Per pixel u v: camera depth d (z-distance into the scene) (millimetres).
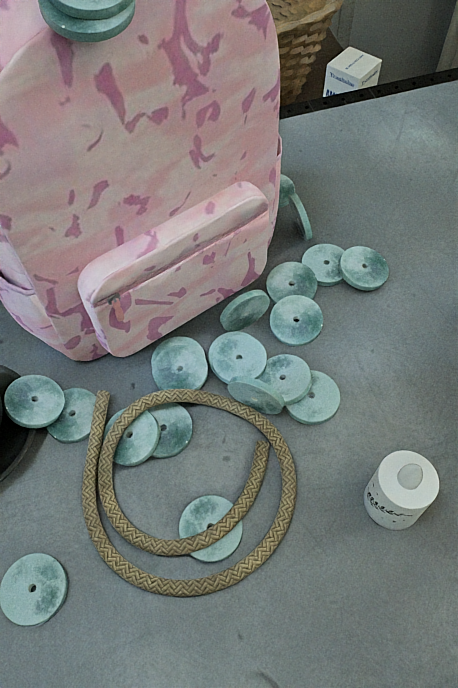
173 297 501
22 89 325
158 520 476
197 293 522
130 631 433
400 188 665
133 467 502
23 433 508
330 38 1167
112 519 468
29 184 368
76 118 353
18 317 496
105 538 461
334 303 584
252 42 396
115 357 562
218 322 578
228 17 369
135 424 507
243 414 513
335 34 1362
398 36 1410
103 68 341
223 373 530
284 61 938
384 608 433
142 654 425
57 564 455
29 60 316
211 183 466
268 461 499
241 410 513
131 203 427
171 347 548
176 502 484
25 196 374
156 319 511
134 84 359
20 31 312
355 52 950
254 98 433
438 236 624
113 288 447
